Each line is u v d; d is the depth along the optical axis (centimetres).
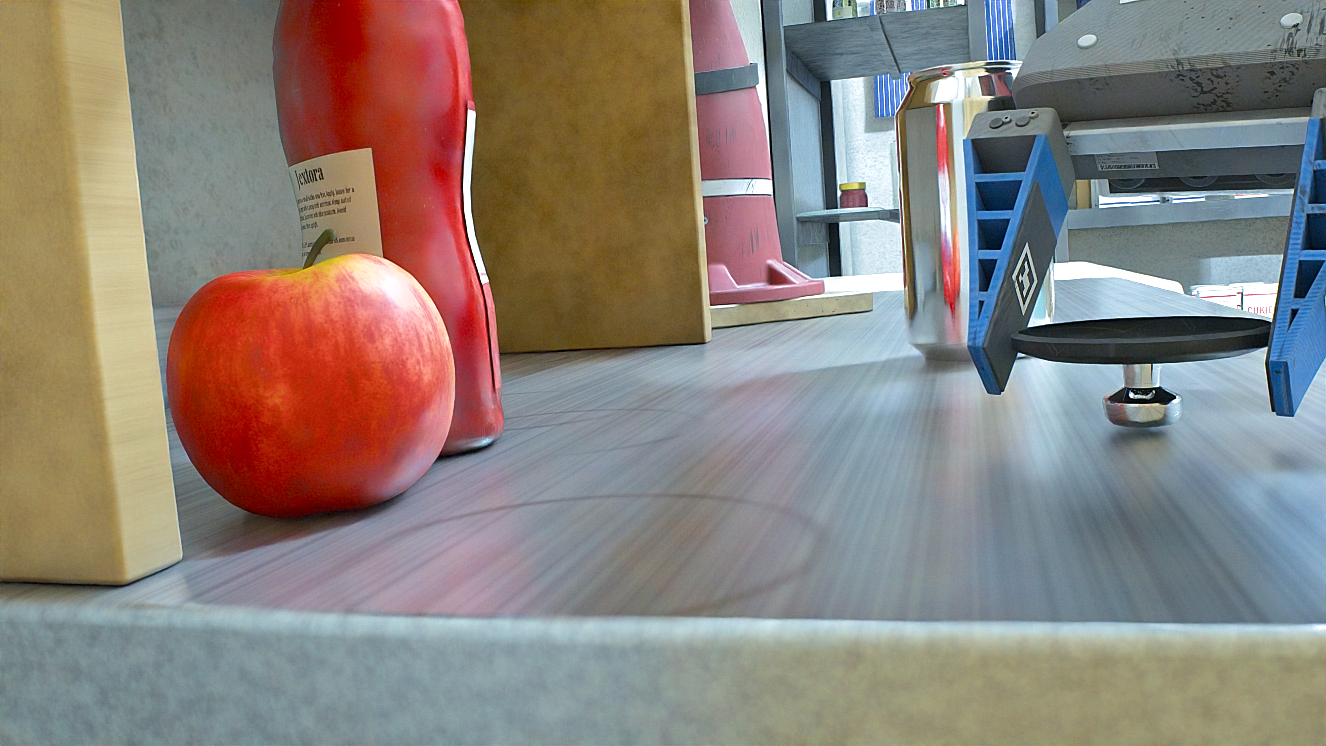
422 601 18.3
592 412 39.9
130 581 20.4
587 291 67.9
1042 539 19.2
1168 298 77.3
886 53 258.4
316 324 23.8
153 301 53.5
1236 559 17.2
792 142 260.1
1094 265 182.7
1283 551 17.4
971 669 15.1
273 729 18.5
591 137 66.6
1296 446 25.1
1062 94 33.1
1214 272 353.0
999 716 15.1
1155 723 14.6
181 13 56.0
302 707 18.2
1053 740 15.0
